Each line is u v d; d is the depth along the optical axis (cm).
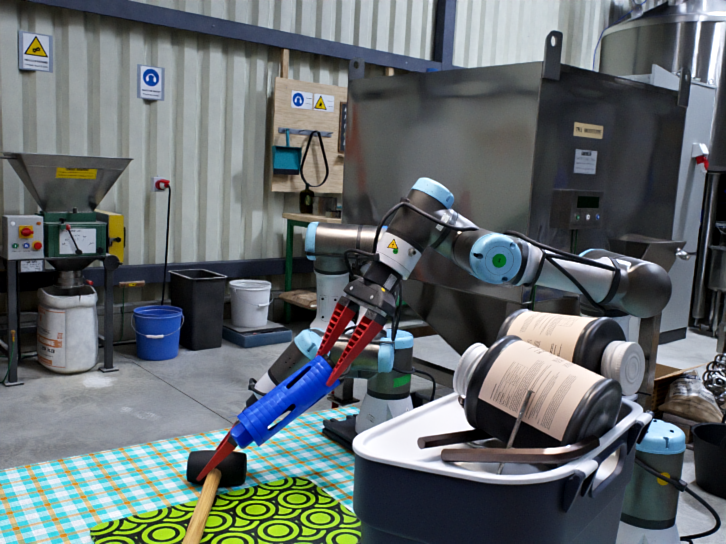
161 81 494.4
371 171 321.8
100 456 133.7
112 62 471.0
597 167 280.9
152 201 504.9
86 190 405.9
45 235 393.1
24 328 442.5
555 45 251.1
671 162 318.9
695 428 312.0
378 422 139.3
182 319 482.7
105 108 472.3
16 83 435.4
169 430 334.7
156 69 490.7
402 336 140.2
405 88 302.5
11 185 441.6
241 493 121.0
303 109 560.9
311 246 132.8
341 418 160.9
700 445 298.6
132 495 119.0
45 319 404.9
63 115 458.7
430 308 331.0
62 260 399.9
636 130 295.7
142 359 449.3
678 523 270.0
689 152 554.9
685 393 350.1
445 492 52.2
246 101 544.4
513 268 88.2
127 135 485.4
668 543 93.2
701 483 301.4
